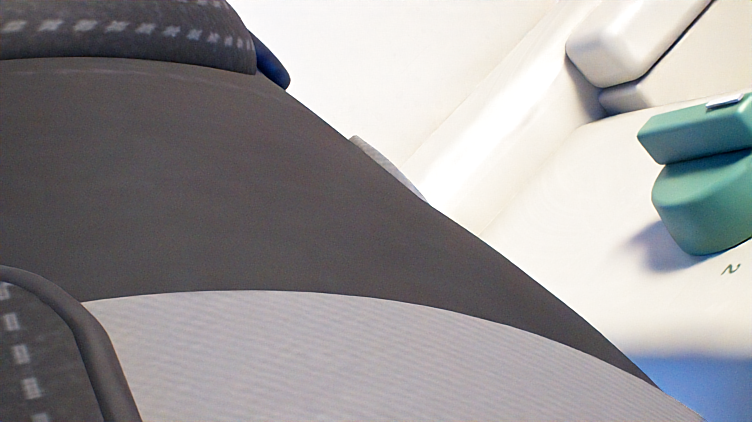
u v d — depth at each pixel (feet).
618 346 1.451
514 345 0.439
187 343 0.398
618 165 1.736
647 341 1.420
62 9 0.614
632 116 1.818
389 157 1.998
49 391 0.364
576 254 1.630
